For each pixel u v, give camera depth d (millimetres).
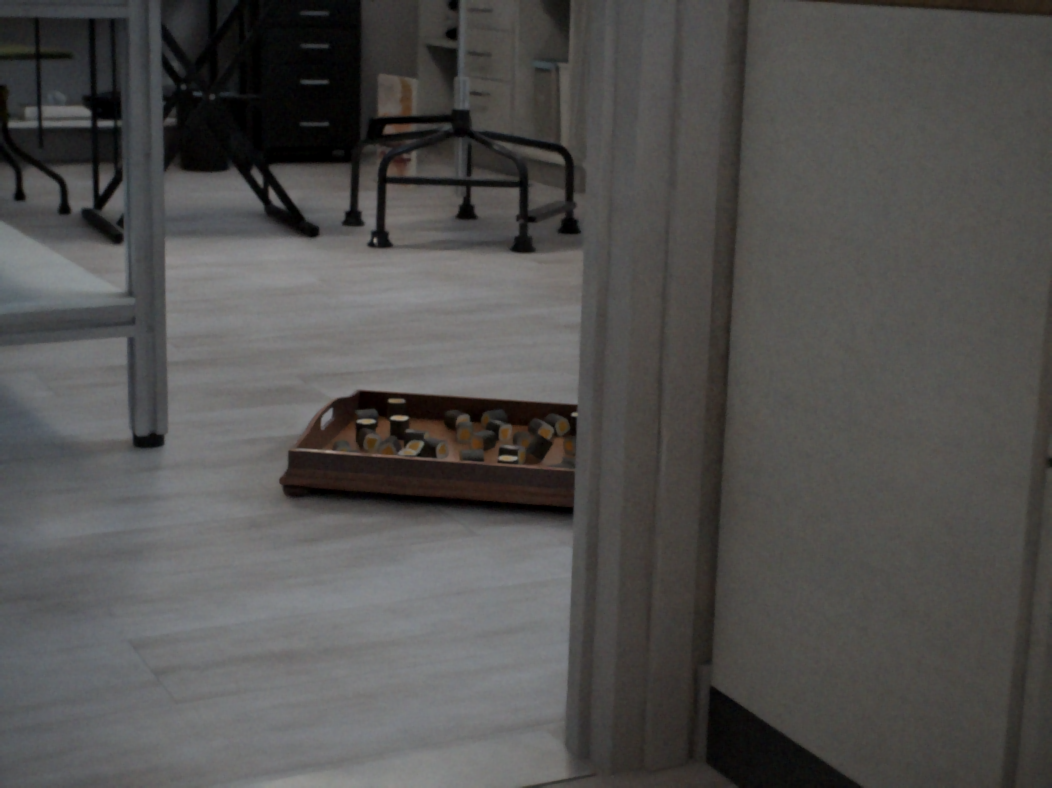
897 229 1425
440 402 2892
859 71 1452
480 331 3723
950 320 1377
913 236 1408
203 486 2596
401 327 3739
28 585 2176
